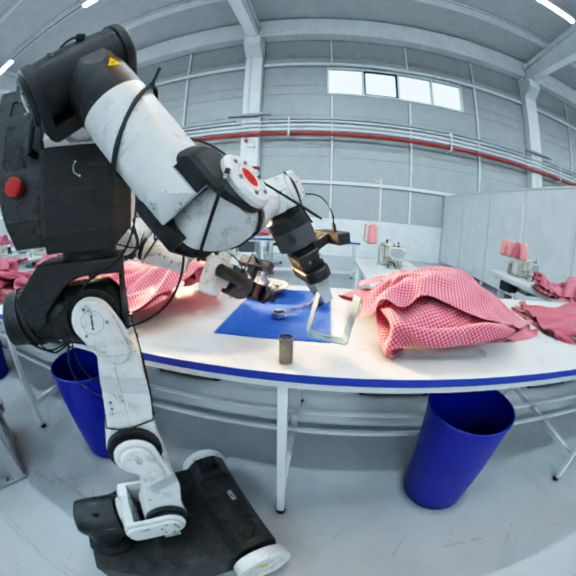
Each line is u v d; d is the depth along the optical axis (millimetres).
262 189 327
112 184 370
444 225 7022
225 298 1323
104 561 451
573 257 2309
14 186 266
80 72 186
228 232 333
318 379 708
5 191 258
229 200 283
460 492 810
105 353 445
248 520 723
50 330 399
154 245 689
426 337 716
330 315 1129
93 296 433
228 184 281
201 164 255
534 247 3202
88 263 415
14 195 270
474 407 1013
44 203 313
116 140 226
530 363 679
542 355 715
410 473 985
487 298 816
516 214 3651
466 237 5693
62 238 356
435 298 861
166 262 700
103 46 193
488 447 709
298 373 716
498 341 859
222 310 1162
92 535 474
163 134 243
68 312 415
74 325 402
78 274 408
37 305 370
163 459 595
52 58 156
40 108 176
